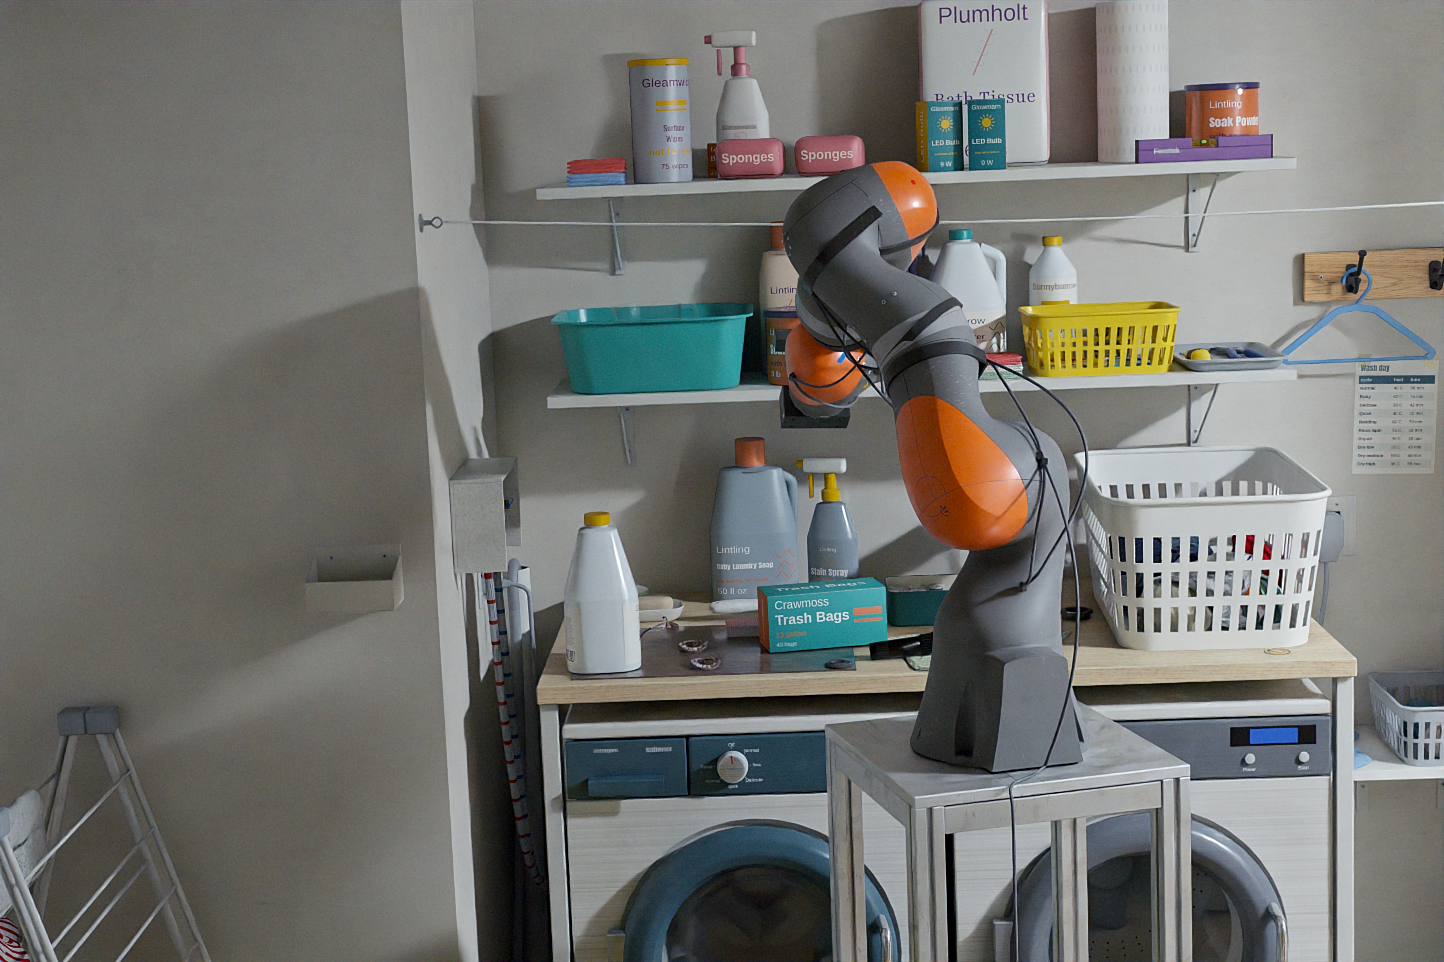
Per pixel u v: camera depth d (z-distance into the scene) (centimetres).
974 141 393.6
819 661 372.9
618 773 368.6
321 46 335.4
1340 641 432.9
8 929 336.6
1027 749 300.4
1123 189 420.6
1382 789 437.1
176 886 351.4
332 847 354.0
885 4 416.3
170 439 344.7
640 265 424.3
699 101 419.5
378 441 344.2
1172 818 301.1
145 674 350.3
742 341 401.2
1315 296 421.1
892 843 370.0
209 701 350.8
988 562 310.5
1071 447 428.1
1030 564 302.5
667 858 370.1
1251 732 365.6
